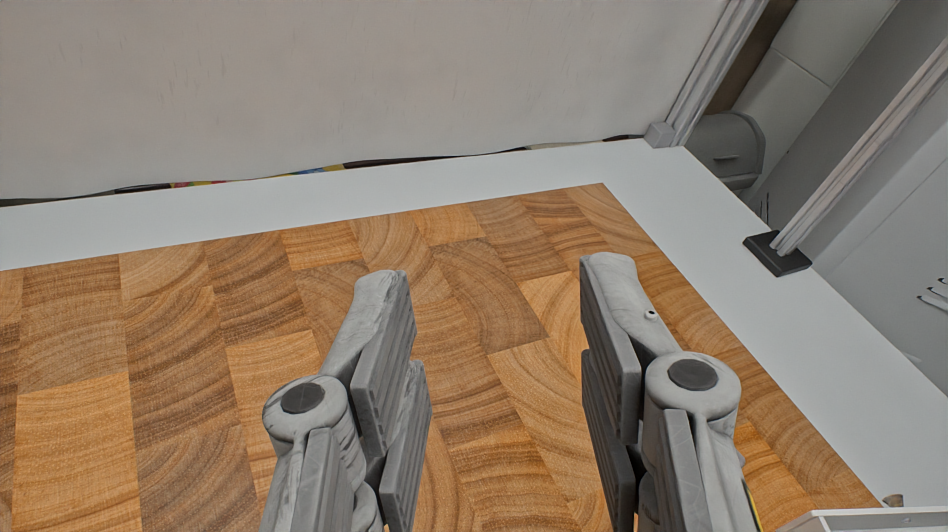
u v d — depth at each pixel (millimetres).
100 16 422
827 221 862
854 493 465
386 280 140
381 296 134
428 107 615
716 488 78
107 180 518
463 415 439
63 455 359
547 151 731
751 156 1448
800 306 621
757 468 462
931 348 858
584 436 449
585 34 636
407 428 138
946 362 862
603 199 679
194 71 478
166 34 448
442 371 463
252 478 374
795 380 542
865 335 611
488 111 648
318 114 563
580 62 663
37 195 500
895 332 866
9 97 431
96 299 442
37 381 388
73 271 455
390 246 549
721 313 586
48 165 482
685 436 87
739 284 625
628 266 134
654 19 657
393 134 626
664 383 97
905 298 826
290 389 106
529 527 390
